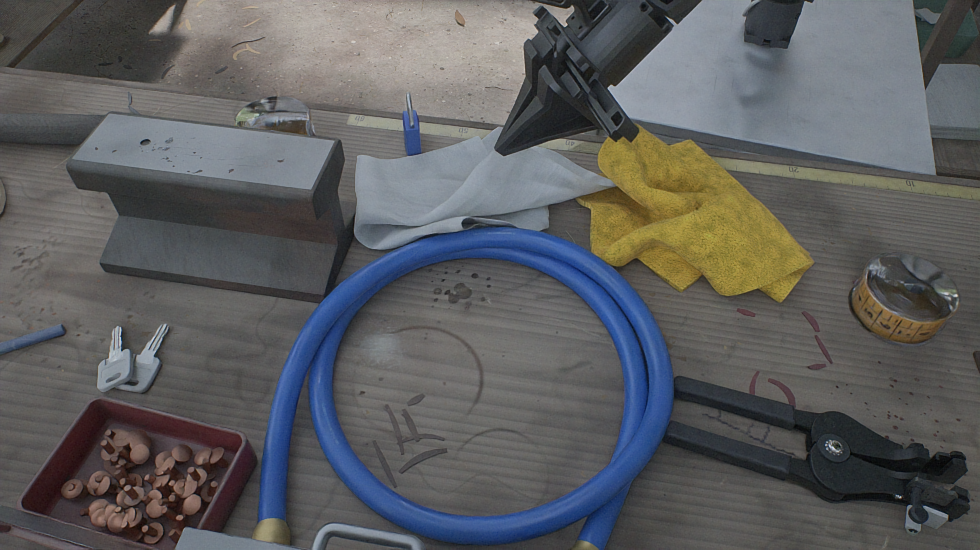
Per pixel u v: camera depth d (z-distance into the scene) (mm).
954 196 633
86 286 559
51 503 442
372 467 466
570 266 554
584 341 530
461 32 2298
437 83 2122
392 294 557
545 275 571
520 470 465
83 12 2353
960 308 554
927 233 604
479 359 520
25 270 569
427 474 463
